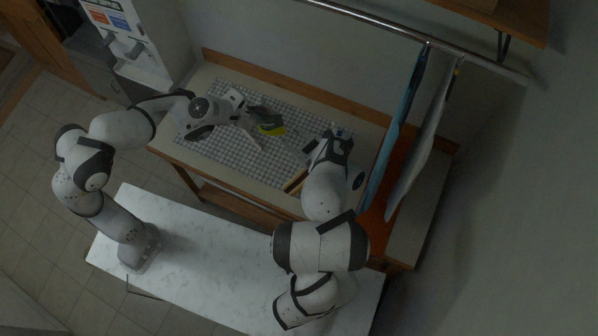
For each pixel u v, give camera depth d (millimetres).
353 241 798
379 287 1419
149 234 1444
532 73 958
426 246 1569
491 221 874
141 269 1466
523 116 922
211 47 1821
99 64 2047
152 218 1564
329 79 1625
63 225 2472
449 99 1374
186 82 2301
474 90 1267
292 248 803
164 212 1573
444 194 1665
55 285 2292
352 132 1716
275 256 819
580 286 395
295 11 1349
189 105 1163
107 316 2211
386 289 2149
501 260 706
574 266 430
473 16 750
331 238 801
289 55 1603
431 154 1659
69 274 2325
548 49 867
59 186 948
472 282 820
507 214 782
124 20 1516
